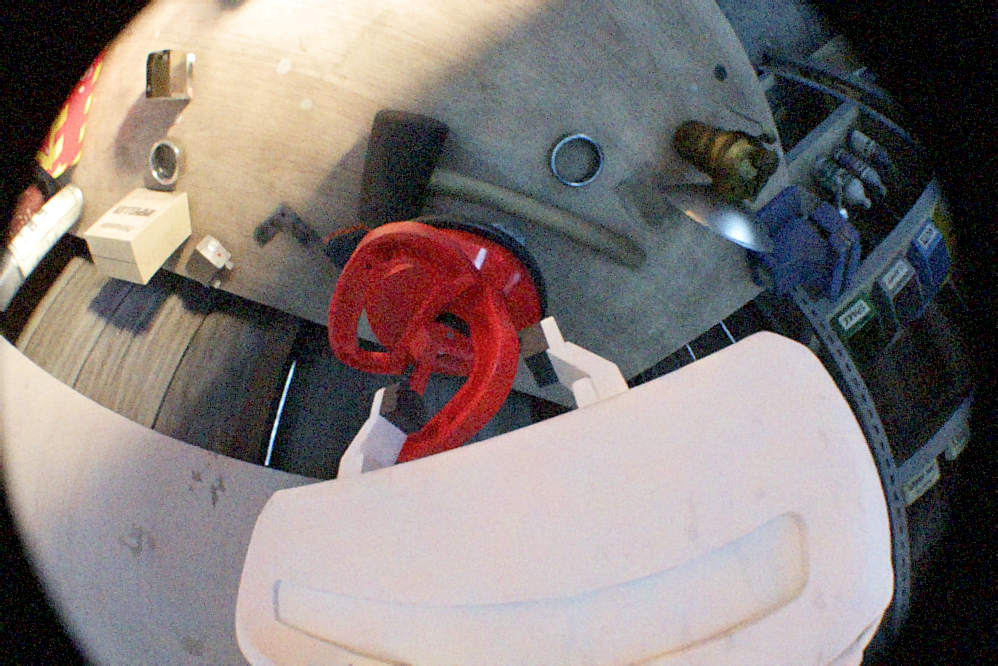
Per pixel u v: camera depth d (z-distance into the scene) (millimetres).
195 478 172
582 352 80
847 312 276
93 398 136
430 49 126
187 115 95
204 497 170
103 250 90
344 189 221
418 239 93
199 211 185
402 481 69
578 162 218
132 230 107
